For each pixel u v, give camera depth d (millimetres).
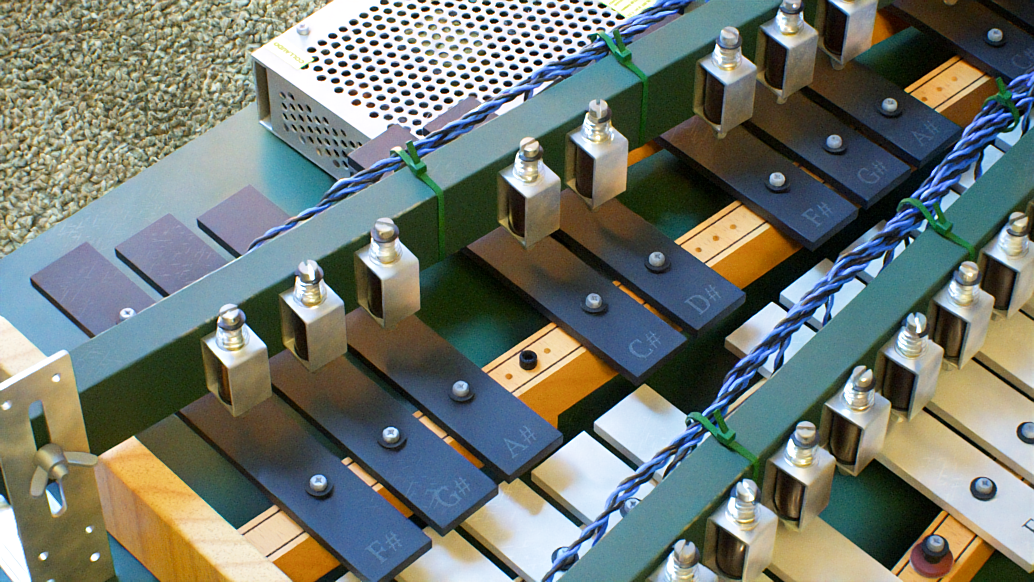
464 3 967
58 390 742
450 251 841
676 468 755
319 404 812
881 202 949
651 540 736
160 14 1047
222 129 974
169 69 1024
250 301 783
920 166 897
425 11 1010
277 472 792
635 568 729
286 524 787
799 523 774
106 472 800
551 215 837
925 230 827
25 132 994
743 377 780
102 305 841
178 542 783
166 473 793
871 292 807
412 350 828
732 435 759
